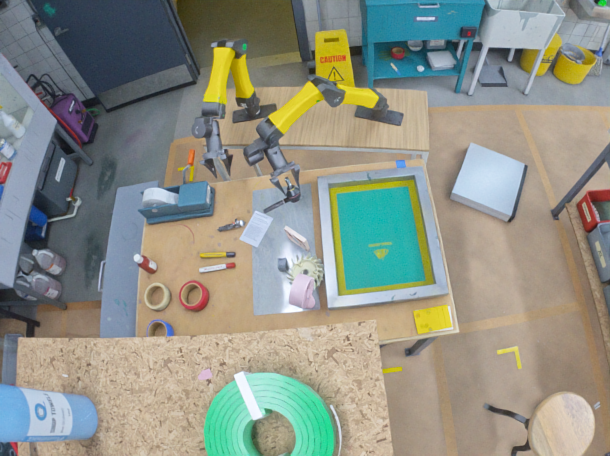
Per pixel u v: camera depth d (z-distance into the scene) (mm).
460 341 2117
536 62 2543
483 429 1911
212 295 1300
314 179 1490
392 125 1555
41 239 2334
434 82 2907
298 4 2470
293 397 576
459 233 2384
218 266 1325
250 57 3044
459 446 1876
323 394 625
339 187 1474
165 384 620
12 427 358
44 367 612
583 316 2161
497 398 1980
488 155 2521
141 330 1238
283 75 2938
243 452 536
